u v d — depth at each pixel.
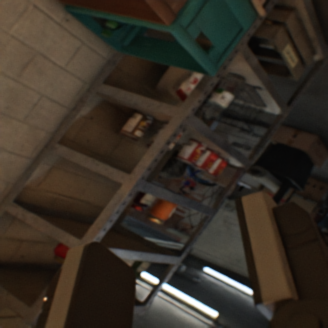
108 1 1.290
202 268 7.930
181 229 9.185
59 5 1.390
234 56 1.485
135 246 1.965
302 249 0.093
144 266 1.929
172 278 5.950
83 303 0.107
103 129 1.825
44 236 1.890
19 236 1.778
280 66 2.077
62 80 1.546
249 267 0.090
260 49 2.153
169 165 4.300
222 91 1.723
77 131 1.722
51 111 1.579
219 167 1.984
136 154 2.078
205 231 9.227
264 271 0.088
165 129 1.458
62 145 1.693
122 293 0.123
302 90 2.051
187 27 1.226
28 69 1.424
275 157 3.877
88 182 1.924
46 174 1.716
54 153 1.691
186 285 5.881
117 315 0.116
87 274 0.114
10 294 1.467
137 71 1.801
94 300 0.111
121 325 0.115
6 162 1.546
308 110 3.226
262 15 1.466
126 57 1.716
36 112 1.533
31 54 1.405
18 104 1.463
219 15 1.302
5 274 1.721
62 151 1.595
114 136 1.898
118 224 2.206
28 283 1.729
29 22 1.345
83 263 0.115
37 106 1.523
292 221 0.100
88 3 1.319
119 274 0.126
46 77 1.490
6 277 1.693
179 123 1.445
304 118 3.477
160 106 1.499
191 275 6.773
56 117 1.609
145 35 1.732
